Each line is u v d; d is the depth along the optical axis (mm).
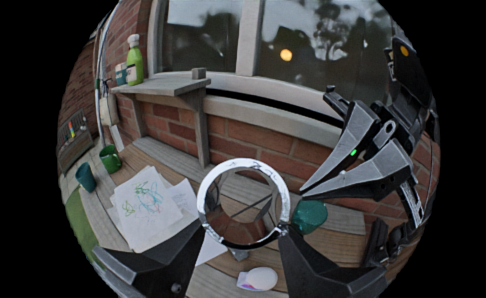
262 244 66
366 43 862
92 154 1498
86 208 238
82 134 1290
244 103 377
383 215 381
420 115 58
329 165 86
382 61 626
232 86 466
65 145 828
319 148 379
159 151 590
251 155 488
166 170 504
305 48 1308
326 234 348
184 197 419
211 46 1358
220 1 1052
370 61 850
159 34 471
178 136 593
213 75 467
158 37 477
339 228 360
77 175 249
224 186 484
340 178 78
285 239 78
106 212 285
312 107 402
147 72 569
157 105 549
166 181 458
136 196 373
